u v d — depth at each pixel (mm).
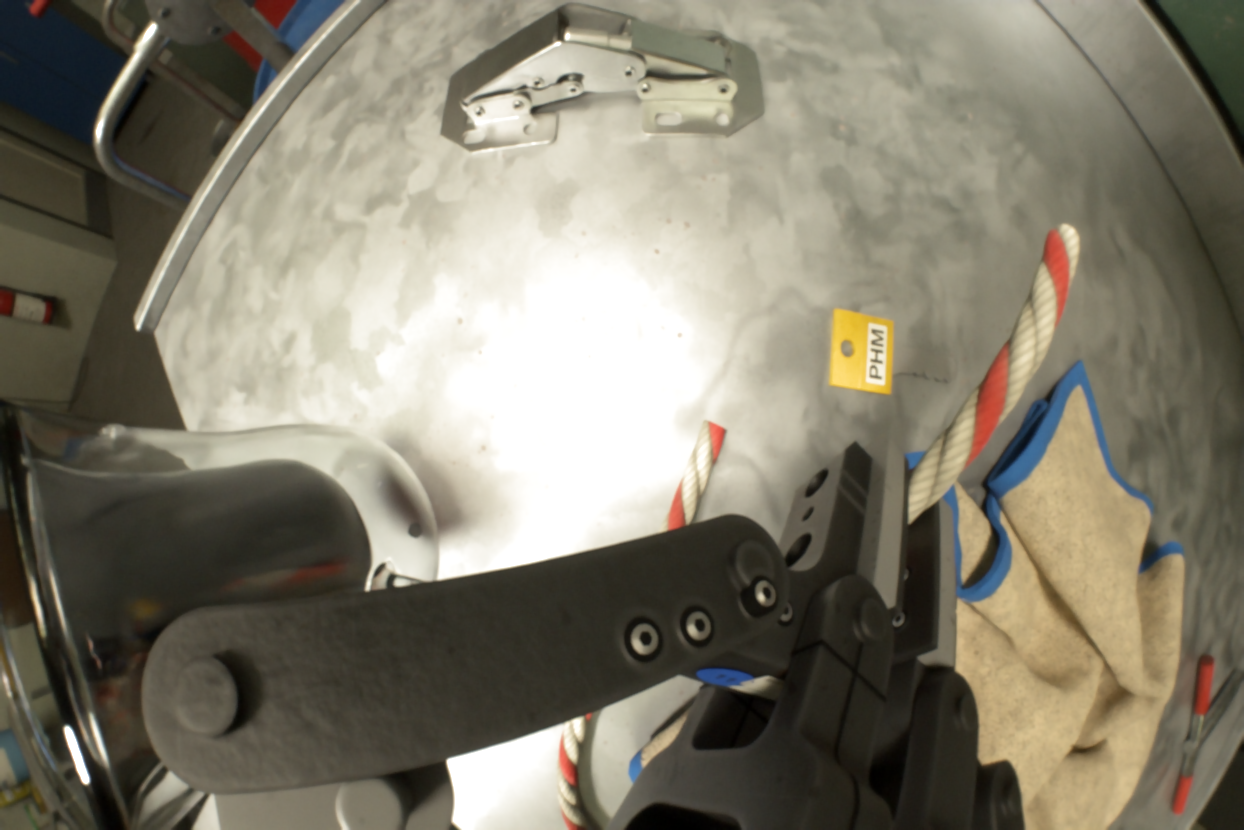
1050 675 96
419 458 140
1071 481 98
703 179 135
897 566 54
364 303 145
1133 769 76
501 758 133
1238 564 92
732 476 130
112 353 1312
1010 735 91
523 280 139
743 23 136
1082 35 111
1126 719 77
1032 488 104
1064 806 76
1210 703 88
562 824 130
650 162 137
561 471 135
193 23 209
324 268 148
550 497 135
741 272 133
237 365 151
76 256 1088
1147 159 113
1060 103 121
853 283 129
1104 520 93
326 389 145
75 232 1086
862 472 70
